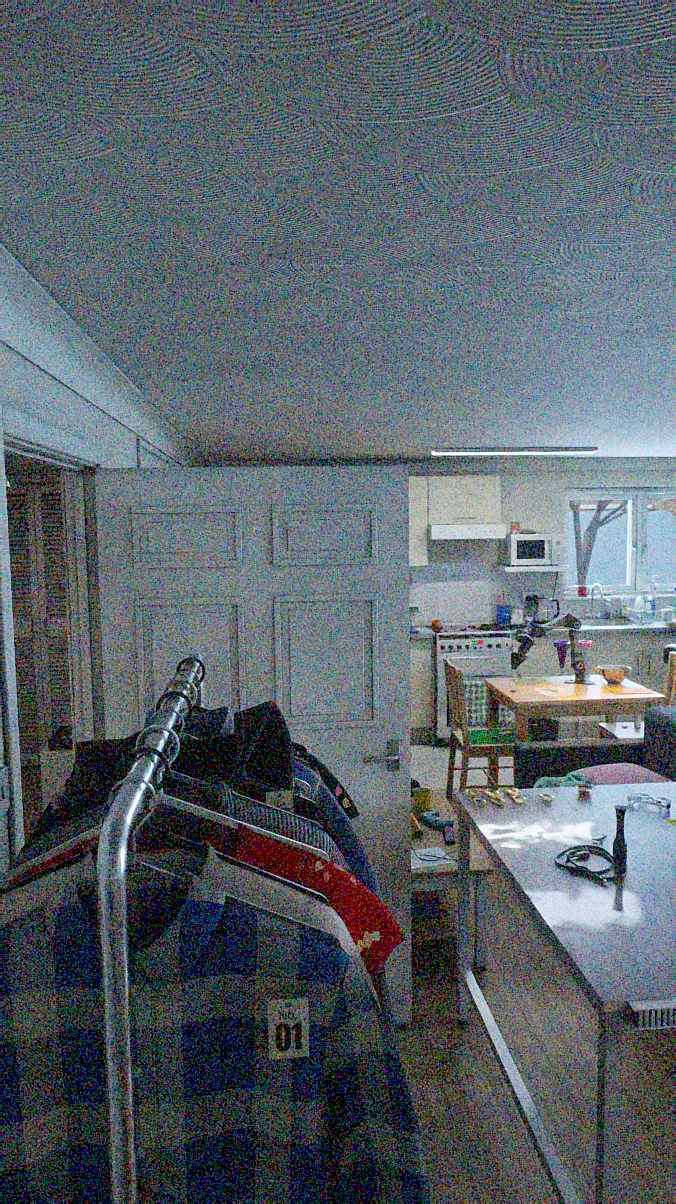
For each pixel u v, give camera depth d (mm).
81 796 1244
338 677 2855
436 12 791
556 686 5242
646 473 7211
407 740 2912
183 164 1122
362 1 772
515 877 2263
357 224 1360
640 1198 2239
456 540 7105
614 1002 1685
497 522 6797
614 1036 1703
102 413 2874
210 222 1342
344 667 2854
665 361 2627
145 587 2745
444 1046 2892
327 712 2861
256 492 2763
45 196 1226
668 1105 2589
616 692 5023
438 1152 2411
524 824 2650
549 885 2212
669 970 1793
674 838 2520
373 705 2879
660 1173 2323
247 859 1051
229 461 6779
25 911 925
